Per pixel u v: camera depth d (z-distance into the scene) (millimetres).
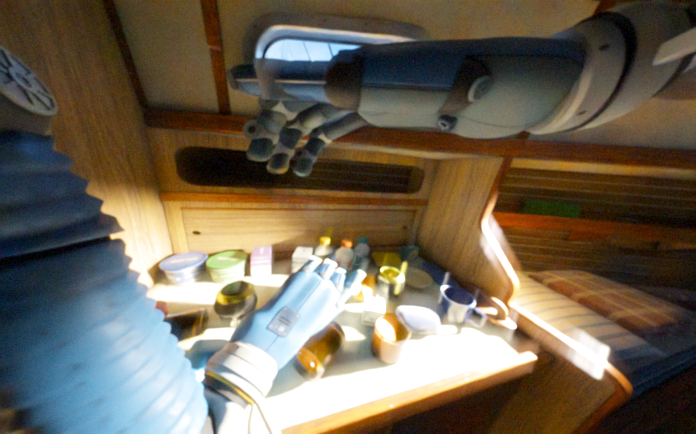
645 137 471
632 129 466
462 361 375
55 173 117
